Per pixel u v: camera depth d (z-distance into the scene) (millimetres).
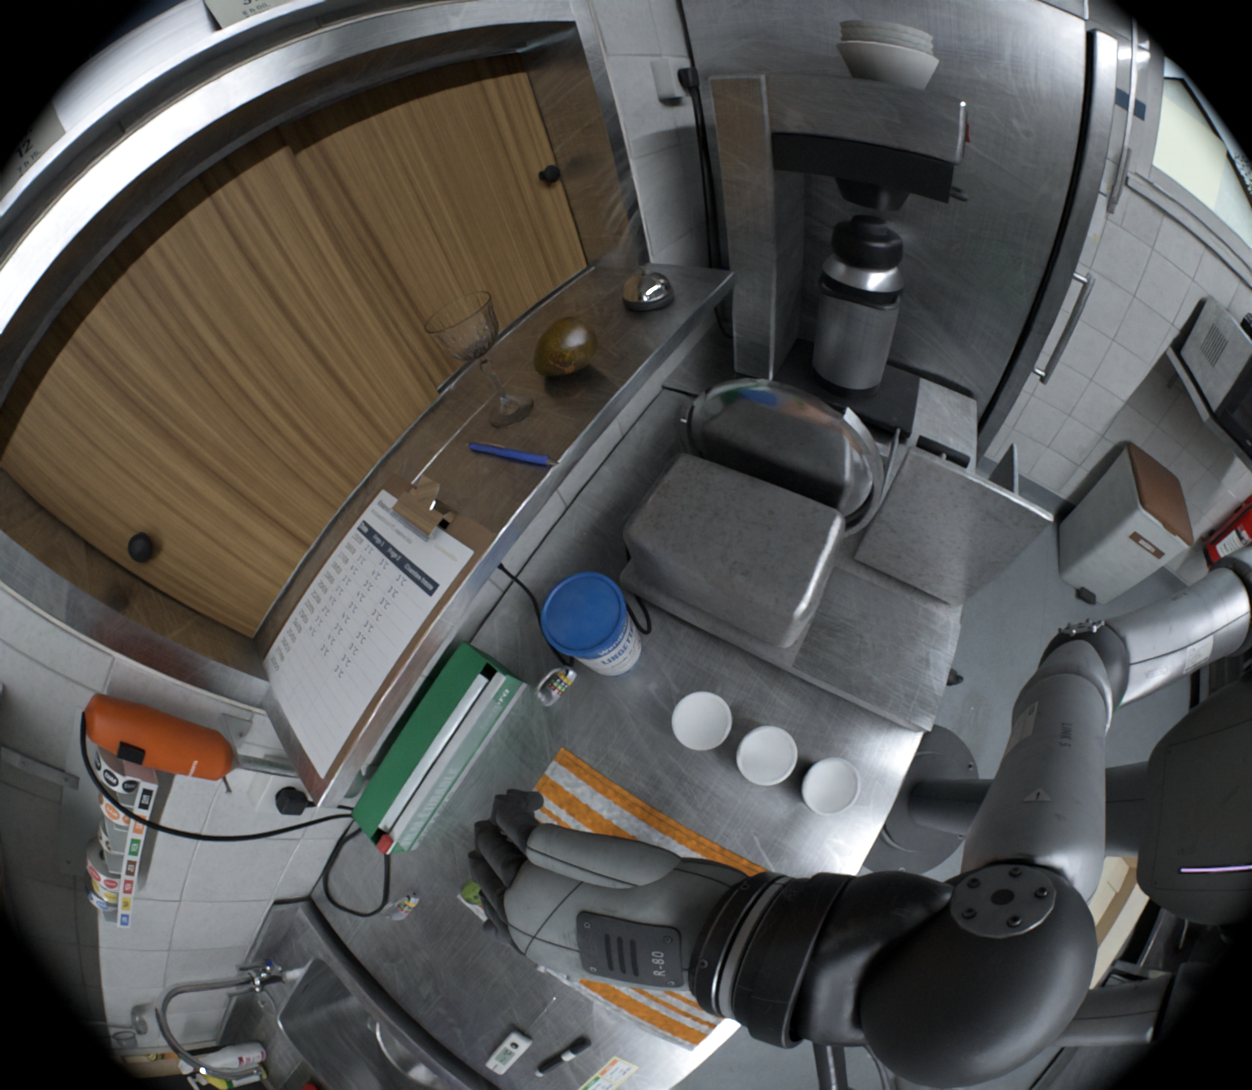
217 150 129
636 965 94
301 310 325
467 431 500
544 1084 238
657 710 550
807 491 474
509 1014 324
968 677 1116
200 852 254
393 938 402
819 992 58
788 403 382
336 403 421
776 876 105
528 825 143
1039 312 451
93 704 123
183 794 243
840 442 381
